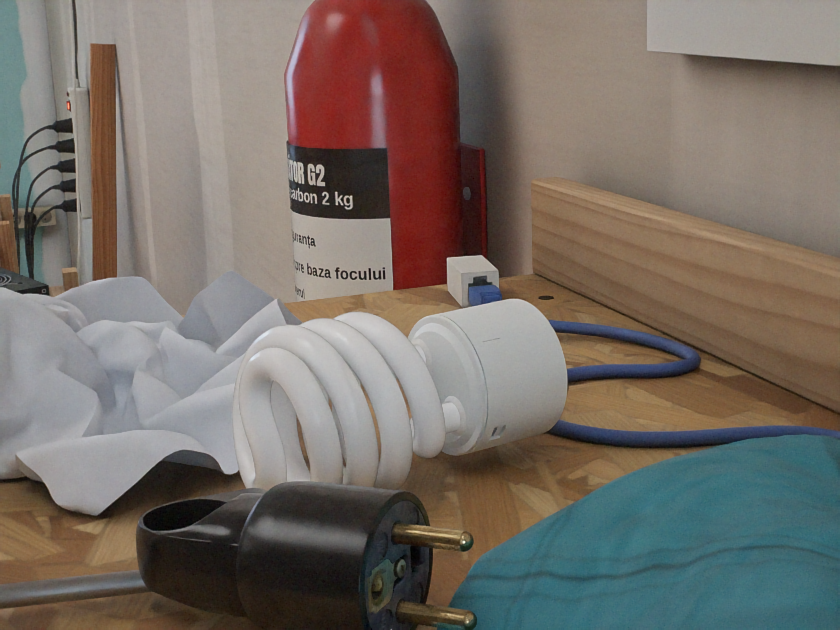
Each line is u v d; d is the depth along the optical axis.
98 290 0.538
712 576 0.267
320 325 0.381
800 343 0.469
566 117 0.690
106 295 0.541
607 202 0.599
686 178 0.584
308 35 0.753
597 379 0.504
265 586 0.296
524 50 0.730
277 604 0.296
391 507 0.297
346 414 0.361
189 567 0.308
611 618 0.279
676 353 0.527
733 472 0.313
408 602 0.302
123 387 0.457
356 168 0.746
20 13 3.877
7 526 0.386
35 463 0.393
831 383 0.455
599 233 0.608
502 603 0.301
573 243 0.635
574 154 0.687
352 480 0.371
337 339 0.375
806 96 0.495
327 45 0.741
